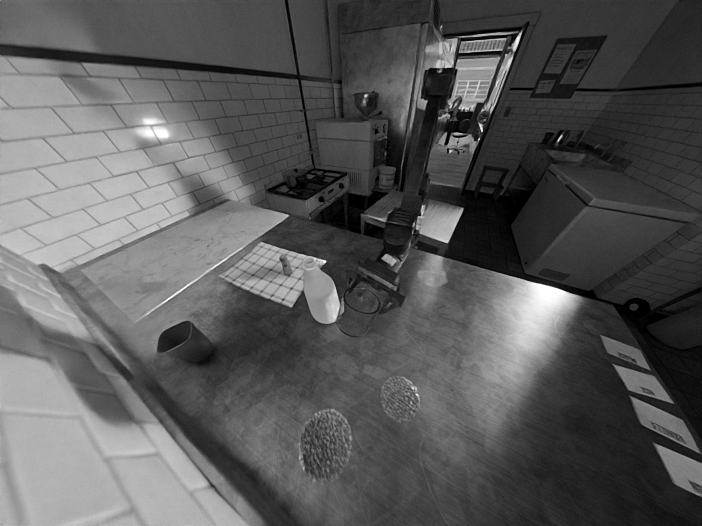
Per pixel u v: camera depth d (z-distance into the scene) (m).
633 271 1.346
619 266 1.353
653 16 1.657
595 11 1.778
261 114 1.154
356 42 1.480
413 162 0.439
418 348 0.435
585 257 1.422
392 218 0.347
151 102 0.723
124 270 0.639
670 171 1.288
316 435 0.310
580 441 0.305
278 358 0.420
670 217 1.071
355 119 1.668
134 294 0.557
